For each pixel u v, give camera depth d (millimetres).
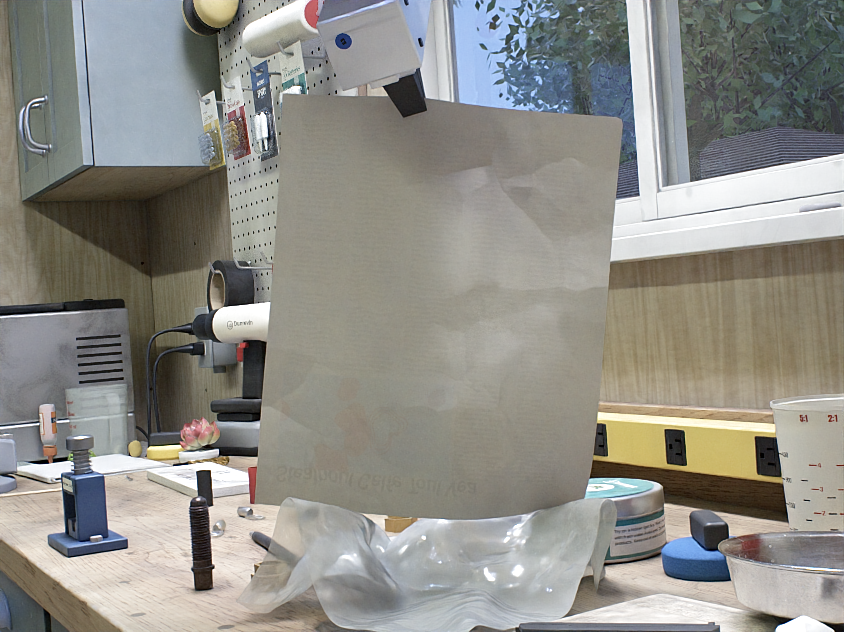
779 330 1089
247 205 2165
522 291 857
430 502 871
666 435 1142
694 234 1120
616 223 1377
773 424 1066
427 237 867
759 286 1107
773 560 768
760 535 773
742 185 1168
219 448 1858
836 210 972
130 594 927
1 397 2346
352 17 761
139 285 2787
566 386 852
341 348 872
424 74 1699
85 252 2730
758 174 1150
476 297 861
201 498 927
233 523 1222
